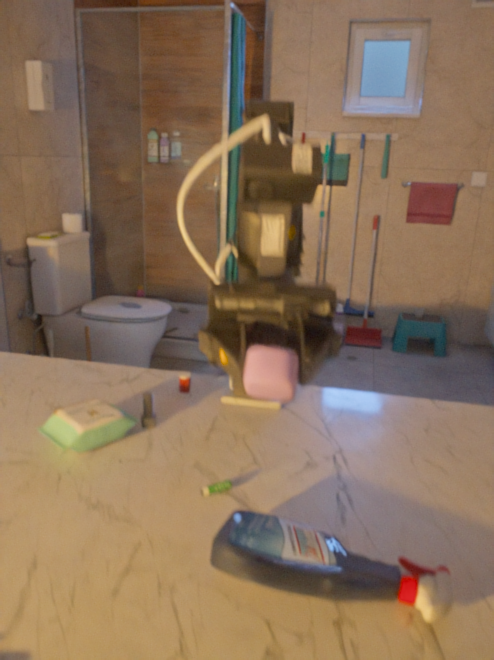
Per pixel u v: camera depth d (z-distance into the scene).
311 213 3.888
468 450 0.982
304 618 0.609
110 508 0.786
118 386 1.199
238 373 0.451
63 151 2.998
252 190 0.451
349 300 3.960
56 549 0.701
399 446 0.987
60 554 0.693
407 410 1.133
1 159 2.501
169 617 0.604
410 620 0.612
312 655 0.564
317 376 3.236
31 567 0.669
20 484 0.835
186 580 0.658
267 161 0.434
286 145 0.441
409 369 3.399
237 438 0.995
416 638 0.589
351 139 3.690
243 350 0.456
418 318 3.717
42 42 2.719
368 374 3.295
